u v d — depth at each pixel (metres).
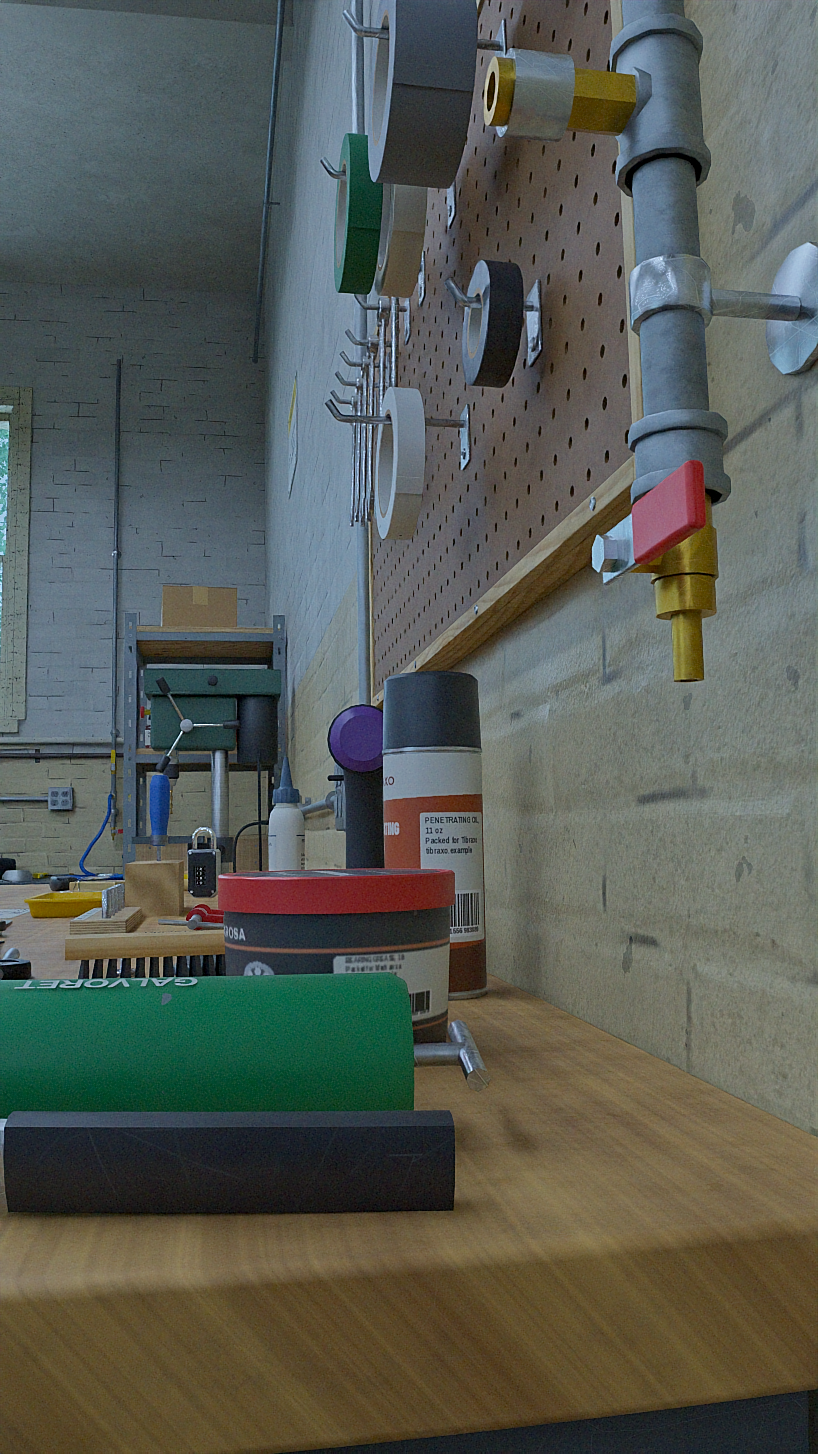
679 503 0.290
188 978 0.357
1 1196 0.287
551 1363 0.261
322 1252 0.262
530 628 0.706
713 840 0.442
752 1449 0.297
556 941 0.652
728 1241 0.271
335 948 0.475
